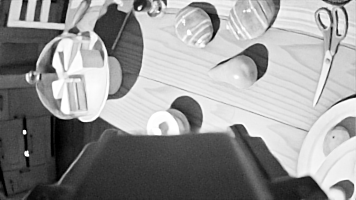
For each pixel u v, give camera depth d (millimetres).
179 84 611
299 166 411
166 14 623
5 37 2006
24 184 2456
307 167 405
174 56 615
